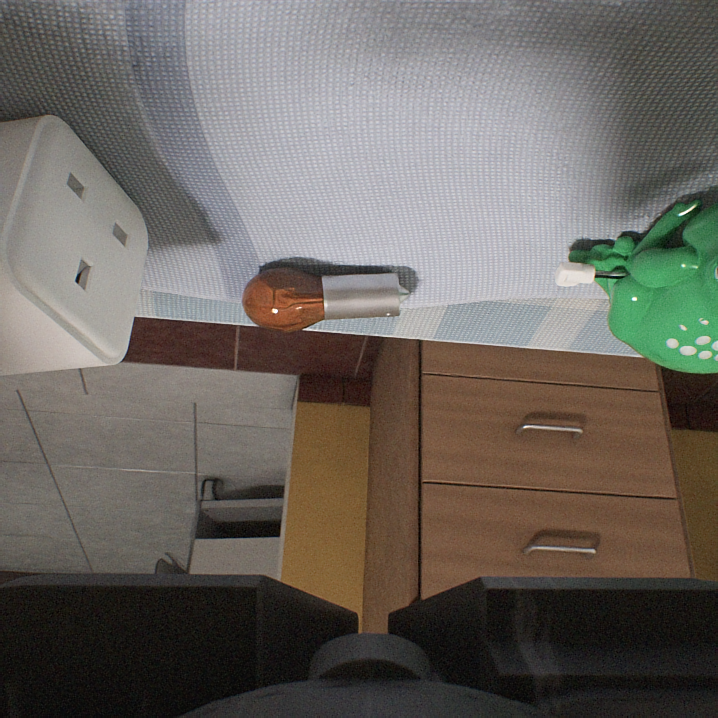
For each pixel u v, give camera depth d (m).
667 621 0.095
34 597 0.096
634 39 0.205
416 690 0.070
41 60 0.216
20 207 0.208
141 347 2.071
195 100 0.227
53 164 0.221
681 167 0.244
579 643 0.094
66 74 0.220
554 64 0.213
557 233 0.272
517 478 1.484
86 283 0.229
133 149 0.243
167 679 0.095
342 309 0.282
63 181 0.224
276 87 0.222
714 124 0.229
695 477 2.151
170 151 0.243
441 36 0.207
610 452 1.531
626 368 1.632
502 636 0.095
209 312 0.318
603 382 1.609
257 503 2.700
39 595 0.096
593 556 1.424
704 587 0.096
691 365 0.267
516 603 0.095
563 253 0.280
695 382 2.150
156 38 0.210
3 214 0.205
